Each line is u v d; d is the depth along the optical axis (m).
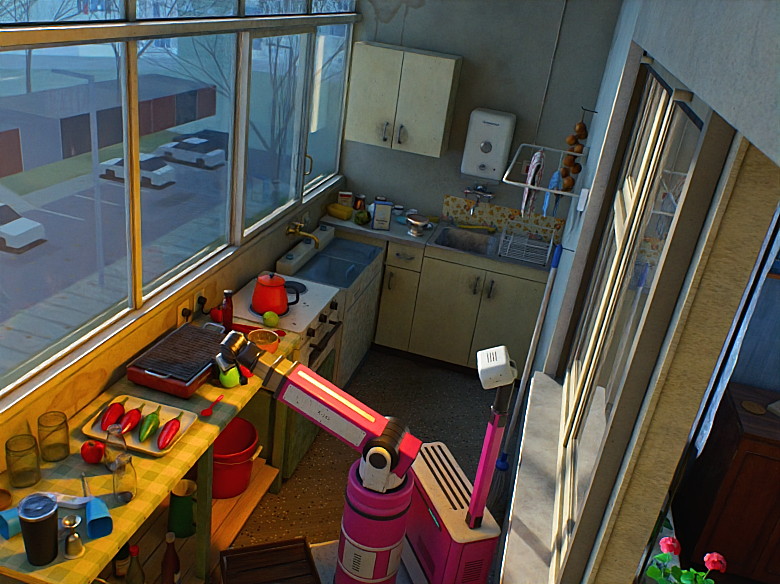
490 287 4.150
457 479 2.480
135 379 2.435
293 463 3.321
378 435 2.189
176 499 2.700
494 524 2.296
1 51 1.669
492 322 4.279
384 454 2.153
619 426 1.234
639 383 1.193
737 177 0.993
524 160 4.323
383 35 4.285
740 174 0.990
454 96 4.227
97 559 1.761
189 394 2.403
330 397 2.226
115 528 1.861
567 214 4.402
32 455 2.072
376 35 4.296
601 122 3.032
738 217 1.013
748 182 0.992
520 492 2.210
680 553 3.294
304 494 3.316
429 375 4.468
